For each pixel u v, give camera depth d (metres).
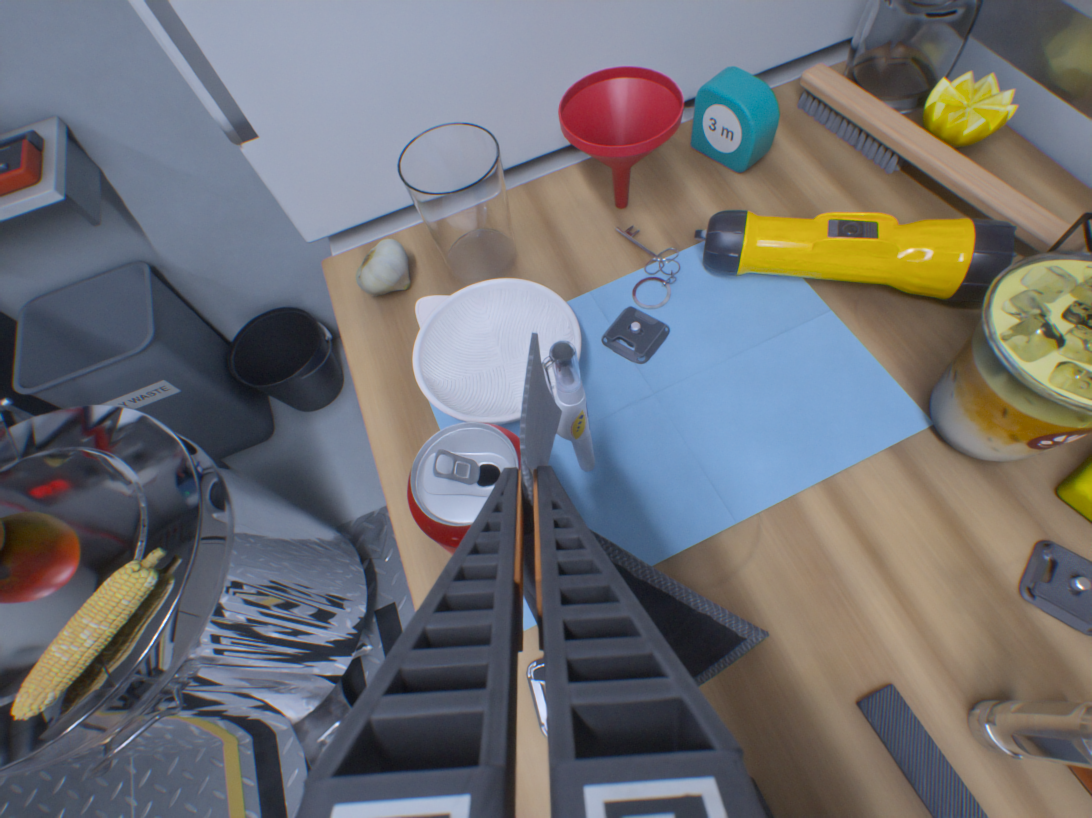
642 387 0.398
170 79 0.949
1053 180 0.442
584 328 0.426
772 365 0.394
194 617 0.691
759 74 0.563
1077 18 0.404
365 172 0.463
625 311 0.418
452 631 0.091
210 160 1.078
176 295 1.288
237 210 1.179
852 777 0.284
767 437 0.370
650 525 0.352
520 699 0.317
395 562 1.283
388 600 1.245
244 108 0.390
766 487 0.355
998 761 0.281
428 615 0.093
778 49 0.522
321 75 0.392
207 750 1.148
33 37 0.843
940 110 0.437
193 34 0.346
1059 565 0.310
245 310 1.396
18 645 0.644
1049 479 0.340
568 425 0.297
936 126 0.441
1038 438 0.287
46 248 1.095
